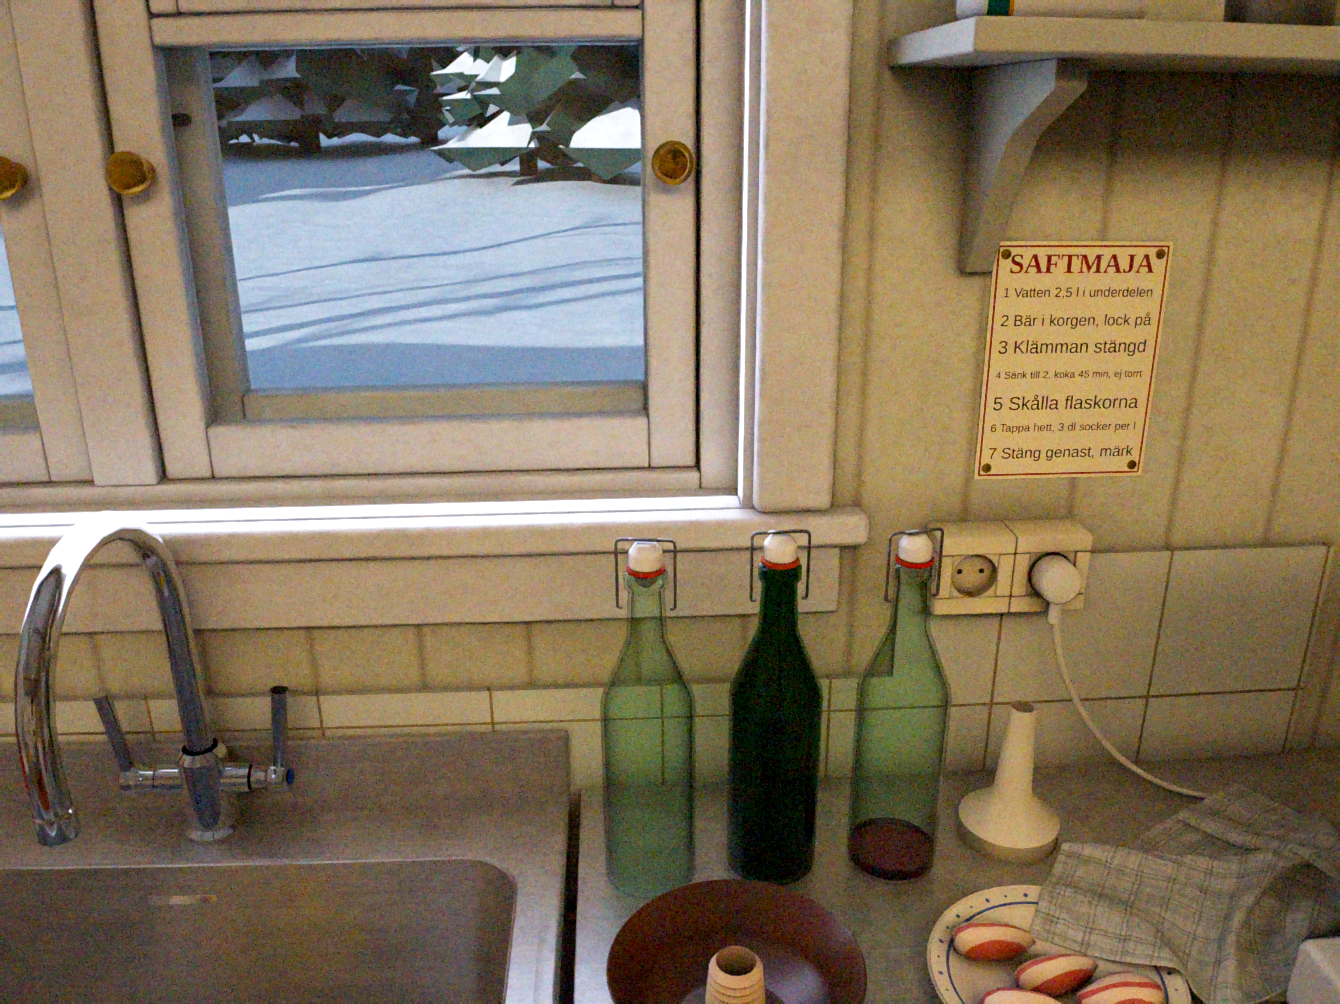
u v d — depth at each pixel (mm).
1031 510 915
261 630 909
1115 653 960
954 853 881
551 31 823
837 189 794
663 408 929
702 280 882
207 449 917
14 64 802
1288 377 889
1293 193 836
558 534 864
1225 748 1004
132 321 870
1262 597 950
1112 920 775
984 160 773
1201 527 931
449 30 818
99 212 833
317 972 906
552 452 936
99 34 800
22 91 810
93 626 882
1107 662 963
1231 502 925
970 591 896
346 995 915
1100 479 910
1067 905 794
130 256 867
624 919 811
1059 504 915
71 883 865
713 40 819
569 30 823
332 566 876
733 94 834
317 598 885
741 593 907
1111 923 774
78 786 933
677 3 820
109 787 935
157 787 881
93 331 864
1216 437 903
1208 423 898
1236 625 958
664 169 828
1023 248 837
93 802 939
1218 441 904
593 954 776
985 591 889
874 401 874
